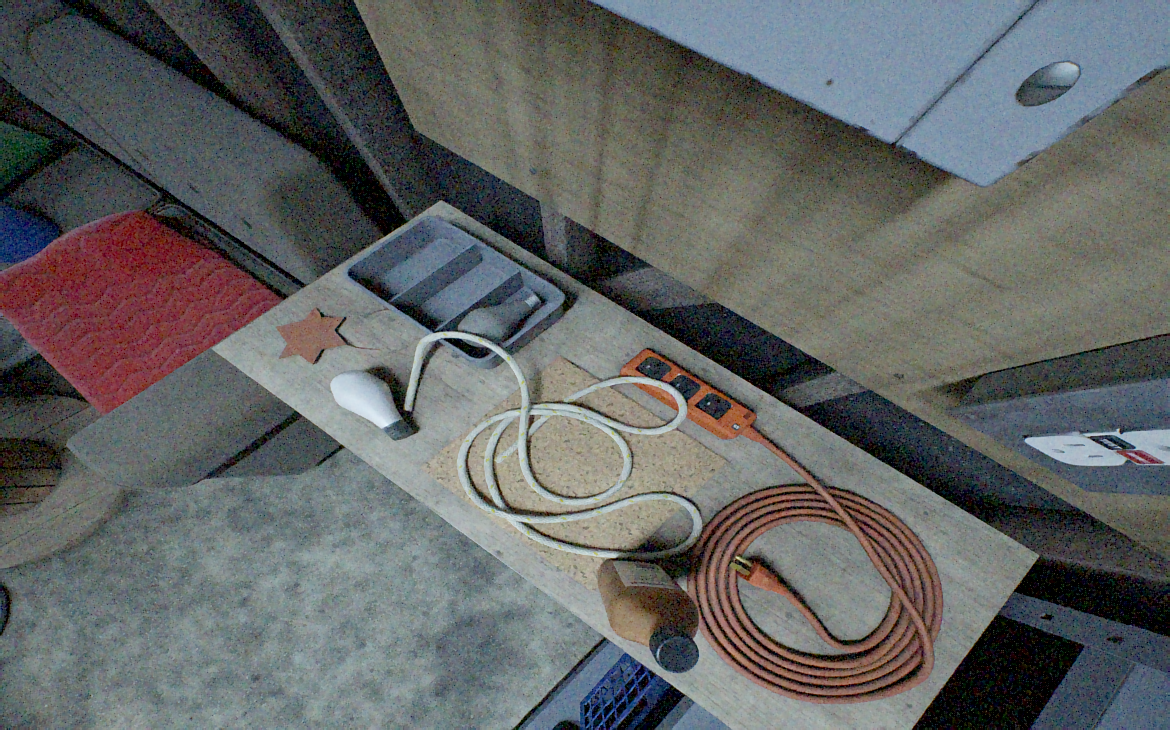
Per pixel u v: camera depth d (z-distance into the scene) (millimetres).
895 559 417
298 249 748
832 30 93
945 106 93
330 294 496
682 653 254
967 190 178
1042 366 224
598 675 1035
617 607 306
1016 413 222
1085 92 79
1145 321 182
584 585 407
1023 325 217
